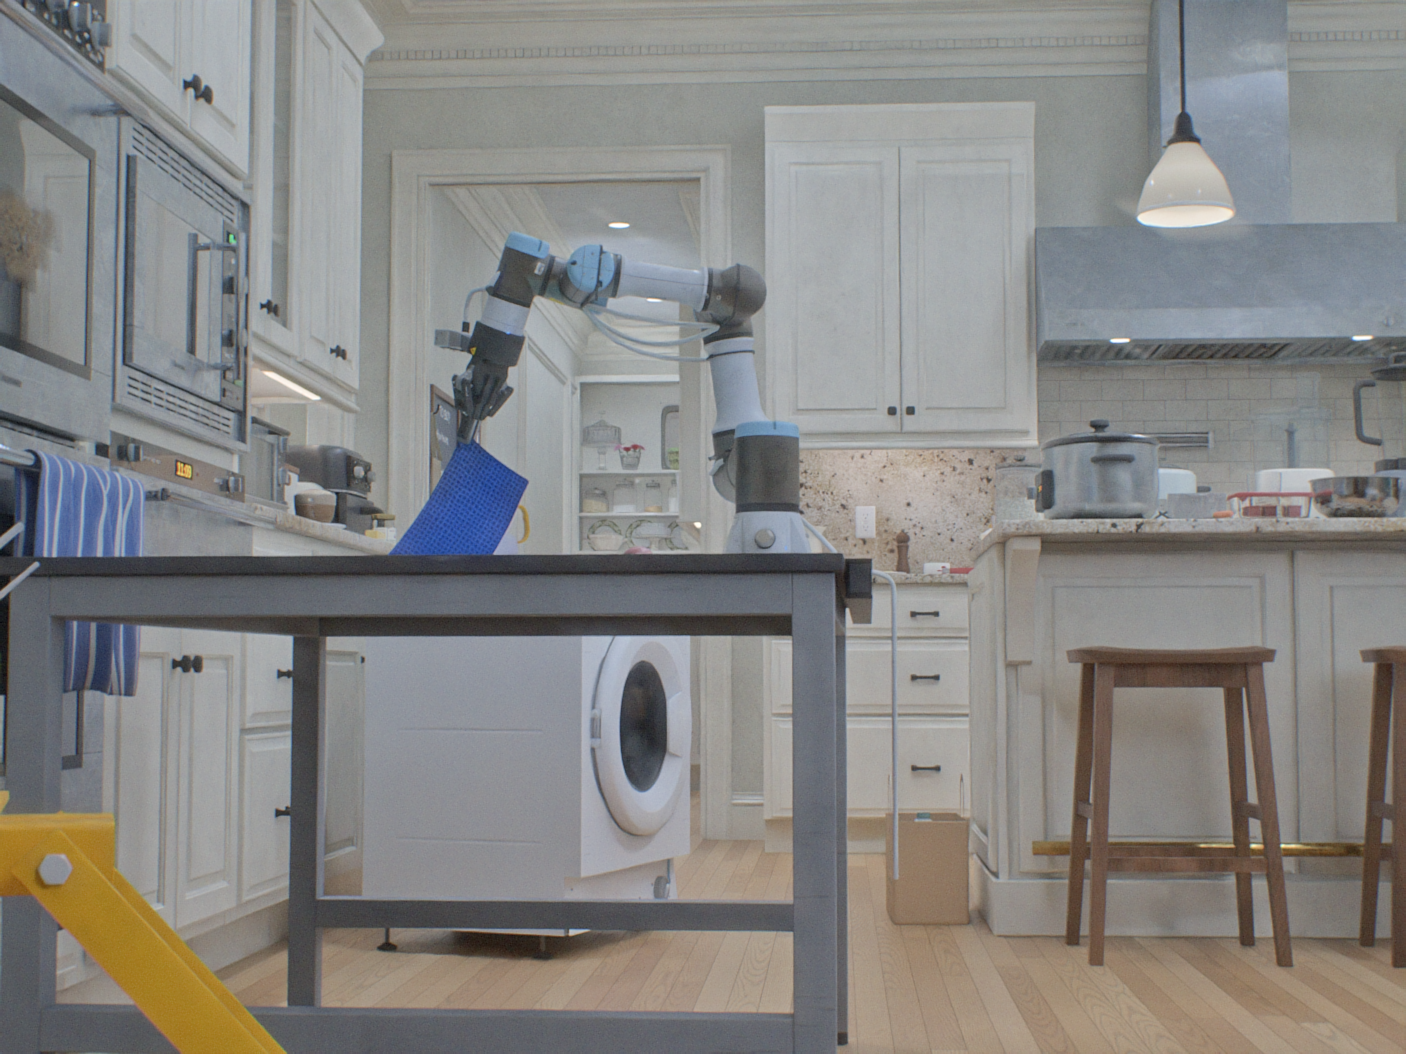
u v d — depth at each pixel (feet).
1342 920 14.708
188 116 11.703
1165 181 15.784
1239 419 23.662
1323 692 14.901
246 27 12.822
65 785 9.509
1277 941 13.313
